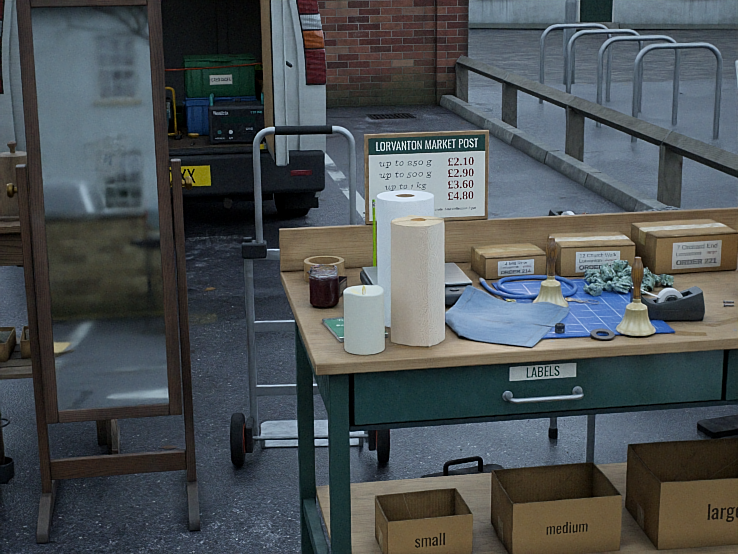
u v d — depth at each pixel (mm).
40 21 3560
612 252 3156
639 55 10532
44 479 3824
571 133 9603
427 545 2948
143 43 3613
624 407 2708
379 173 3229
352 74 13122
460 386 2629
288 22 6926
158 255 3705
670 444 3204
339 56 13056
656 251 3152
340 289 3007
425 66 13222
